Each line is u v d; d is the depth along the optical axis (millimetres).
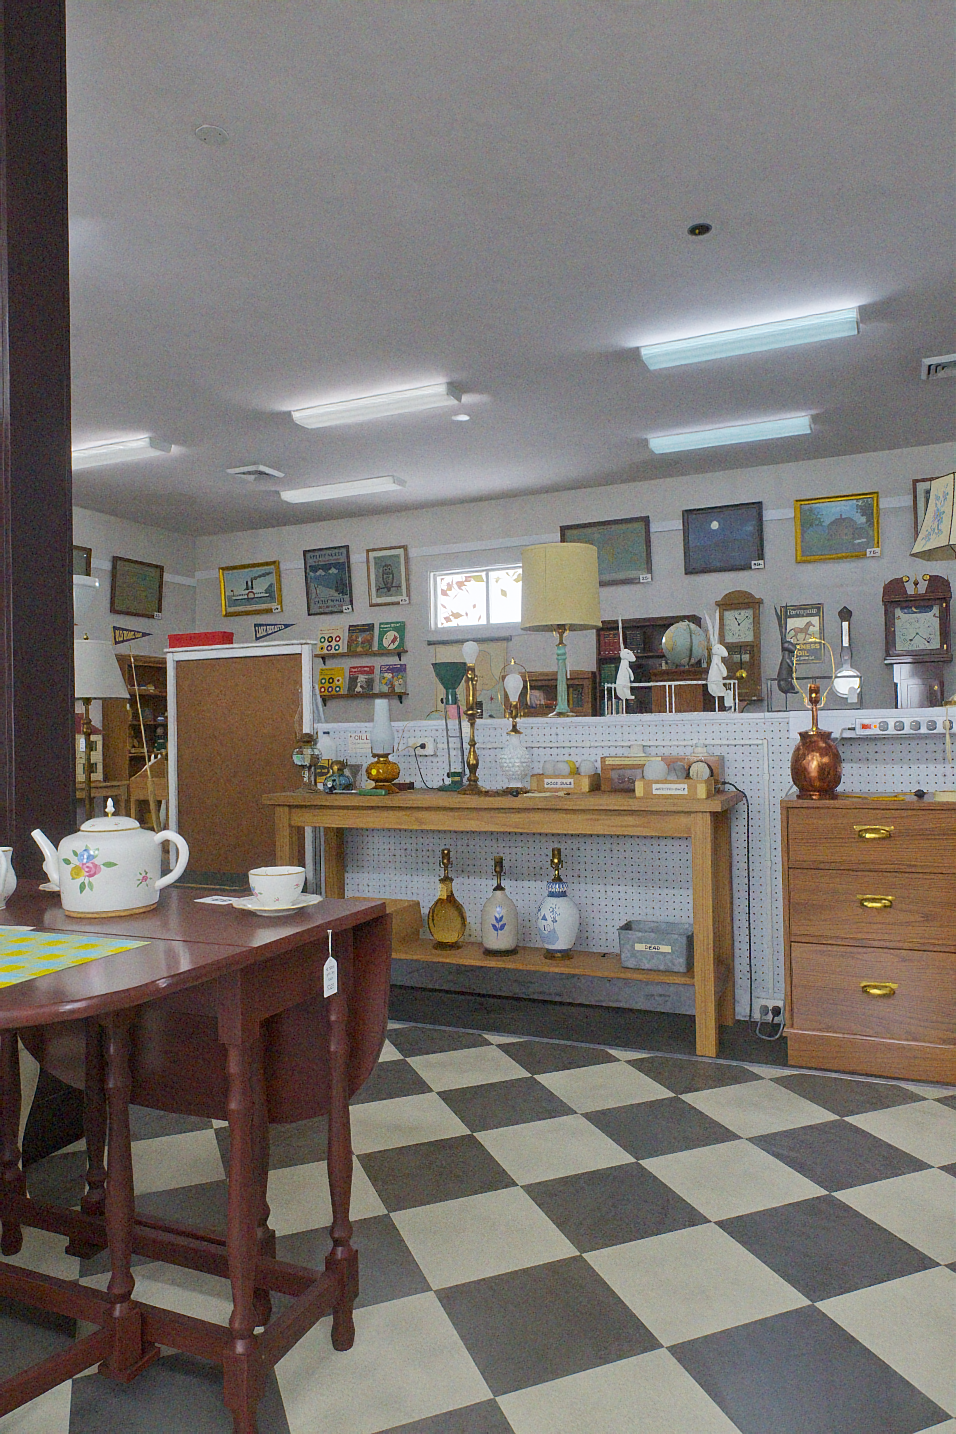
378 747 3545
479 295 4968
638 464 8230
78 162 3751
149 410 6620
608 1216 2003
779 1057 2938
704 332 5493
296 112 3475
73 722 2463
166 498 9081
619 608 8877
